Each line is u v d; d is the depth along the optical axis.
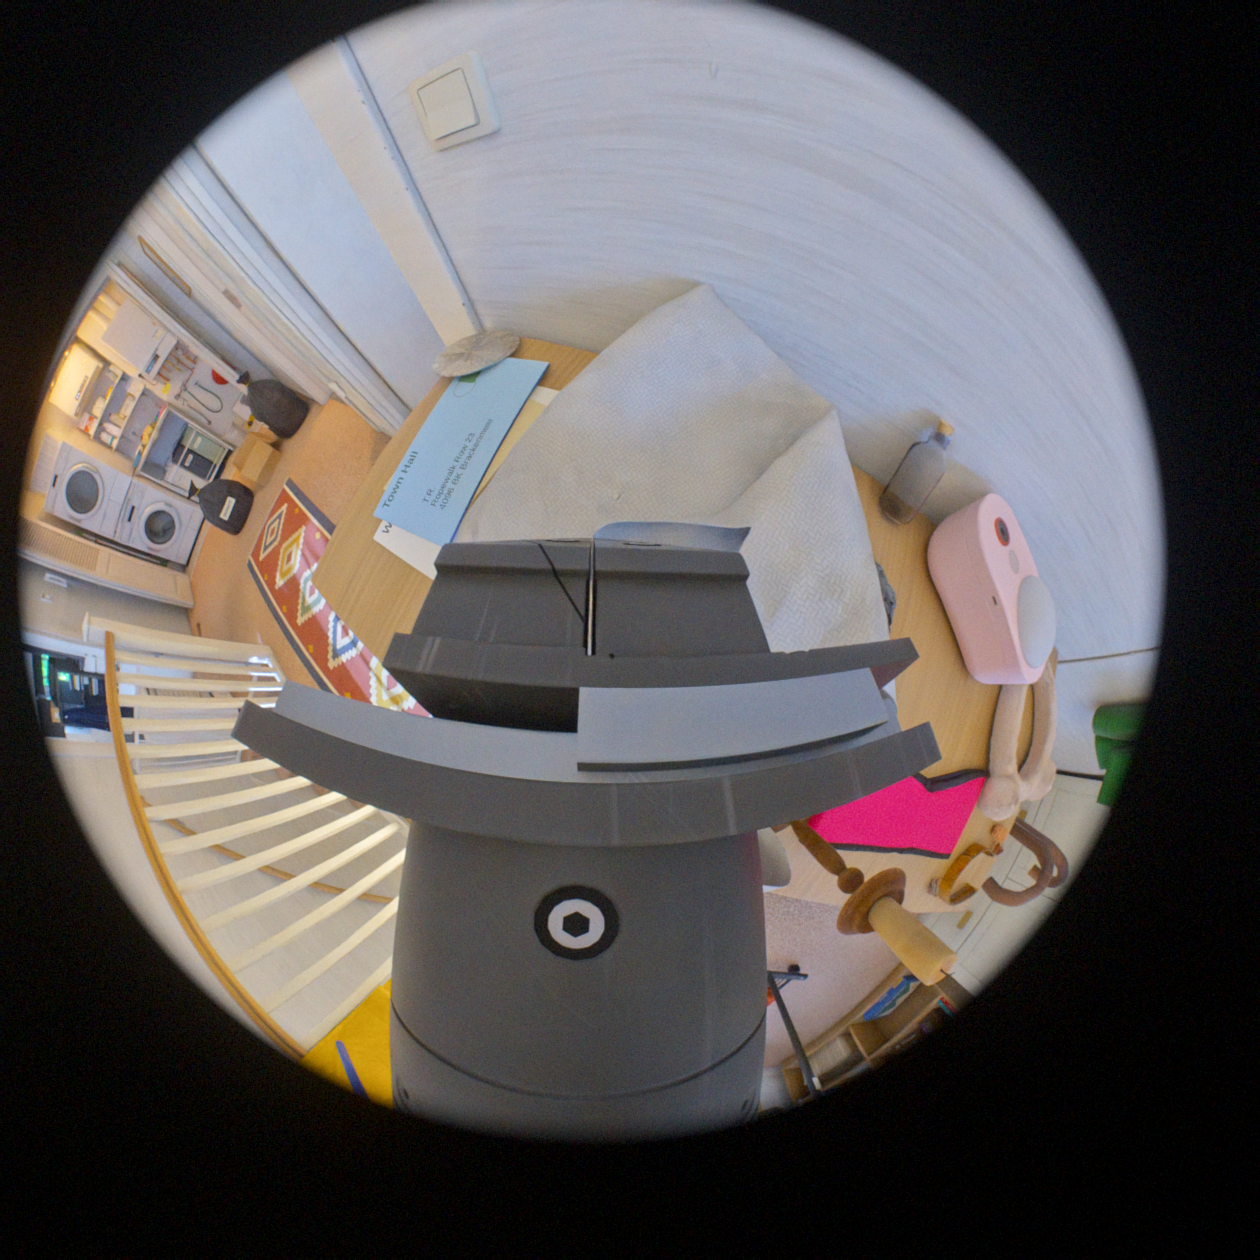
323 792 1.327
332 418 1.554
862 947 0.453
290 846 0.463
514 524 0.196
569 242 0.205
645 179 0.127
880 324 0.133
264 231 0.291
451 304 0.327
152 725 0.313
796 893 0.155
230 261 0.276
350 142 0.087
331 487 1.381
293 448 1.569
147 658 0.432
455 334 0.391
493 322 0.356
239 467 1.441
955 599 0.171
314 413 1.625
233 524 1.393
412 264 0.267
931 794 0.143
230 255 0.263
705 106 0.060
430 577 0.267
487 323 0.362
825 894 0.147
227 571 1.422
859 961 0.416
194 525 1.599
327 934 0.540
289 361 1.228
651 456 0.190
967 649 0.164
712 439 0.193
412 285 0.308
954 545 0.165
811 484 0.142
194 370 1.169
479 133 0.102
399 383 1.069
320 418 1.588
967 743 0.155
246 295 0.472
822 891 0.149
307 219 0.369
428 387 1.213
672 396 0.188
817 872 0.158
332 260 0.535
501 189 0.162
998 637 0.127
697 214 0.139
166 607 1.241
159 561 1.309
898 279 0.097
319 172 0.277
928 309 0.097
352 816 0.759
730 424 0.194
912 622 0.202
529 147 0.118
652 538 0.165
